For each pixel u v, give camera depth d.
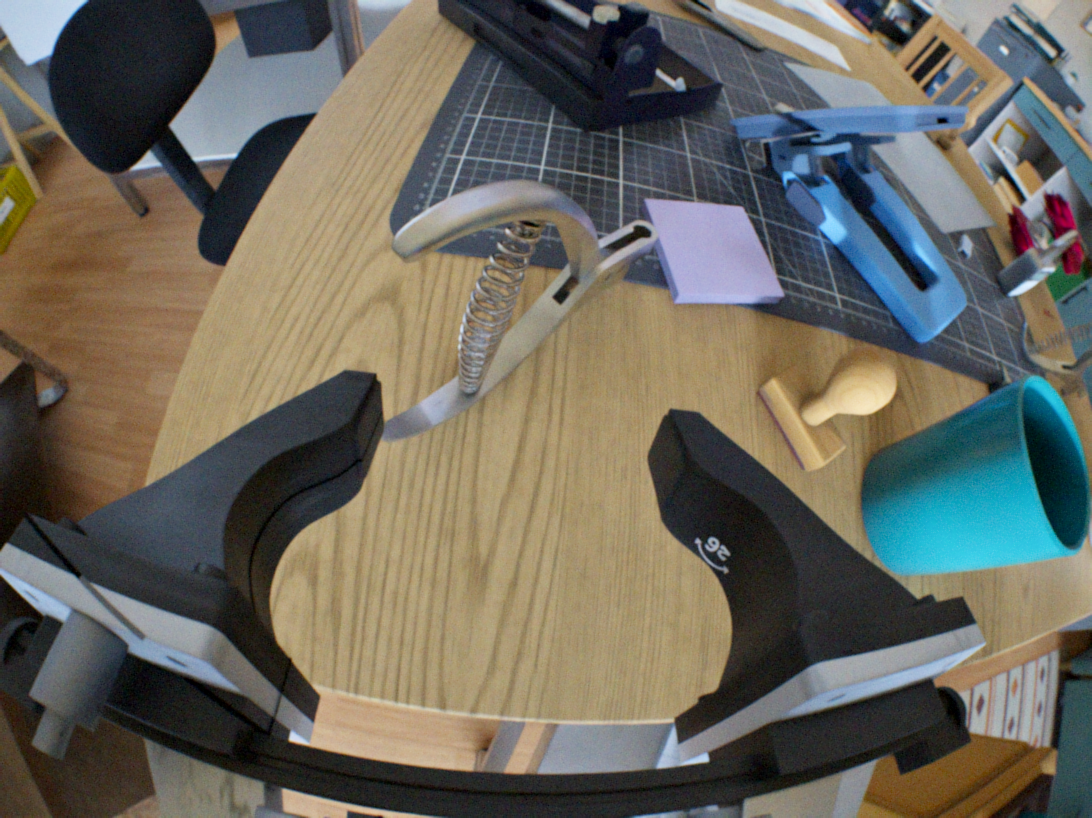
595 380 0.205
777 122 0.242
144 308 0.988
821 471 0.200
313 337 0.199
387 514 0.174
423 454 0.185
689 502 0.094
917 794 0.481
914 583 0.182
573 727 0.369
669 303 0.225
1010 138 1.357
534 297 0.218
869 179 0.270
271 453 0.073
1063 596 0.184
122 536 0.051
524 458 0.188
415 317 0.208
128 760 0.476
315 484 0.084
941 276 0.244
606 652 0.163
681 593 0.174
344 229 0.224
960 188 0.354
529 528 0.178
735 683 0.059
